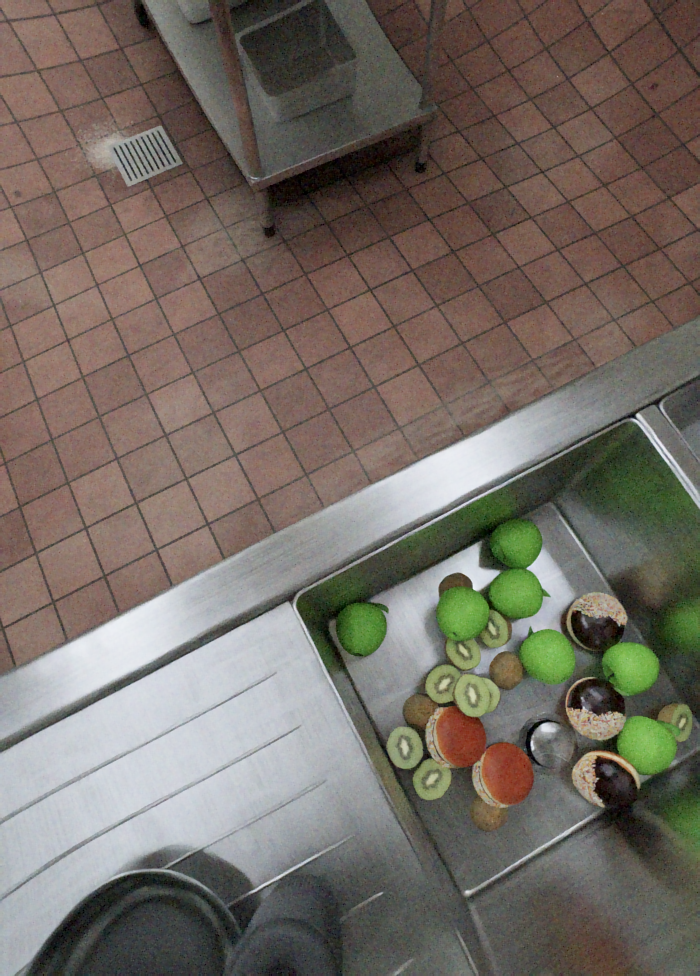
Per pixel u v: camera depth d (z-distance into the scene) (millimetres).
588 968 550
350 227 1855
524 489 714
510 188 1894
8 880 535
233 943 500
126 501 1584
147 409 1670
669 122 1958
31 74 2077
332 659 729
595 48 2064
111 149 1988
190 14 1785
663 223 1838
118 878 495
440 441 1618
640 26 2071
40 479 1611
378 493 628
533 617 877
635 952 542
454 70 2069
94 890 493
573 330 1719
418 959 507
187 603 596
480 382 1672
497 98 2024
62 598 1505
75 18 2143
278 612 604
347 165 1940
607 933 572
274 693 580
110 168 1965
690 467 629
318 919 427
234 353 1721
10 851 541
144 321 1763
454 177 1913
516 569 843
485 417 1638
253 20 1812
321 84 1636
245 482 1594
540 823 789
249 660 590
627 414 654
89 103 2051
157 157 1972
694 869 595
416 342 1718
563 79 2037
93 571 1526
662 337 682
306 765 559
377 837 537
